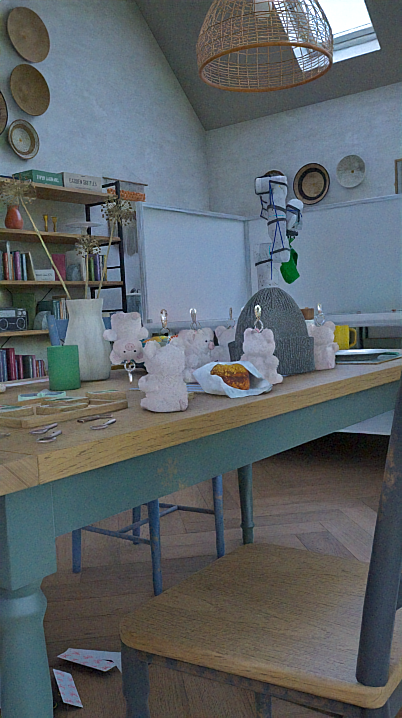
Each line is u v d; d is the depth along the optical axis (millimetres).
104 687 1682
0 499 820
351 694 813
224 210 6422
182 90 6199
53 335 2415
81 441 879
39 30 4861
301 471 3792
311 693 842
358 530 2751
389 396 1824
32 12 4784
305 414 1455
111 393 1298
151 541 2199
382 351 1935
